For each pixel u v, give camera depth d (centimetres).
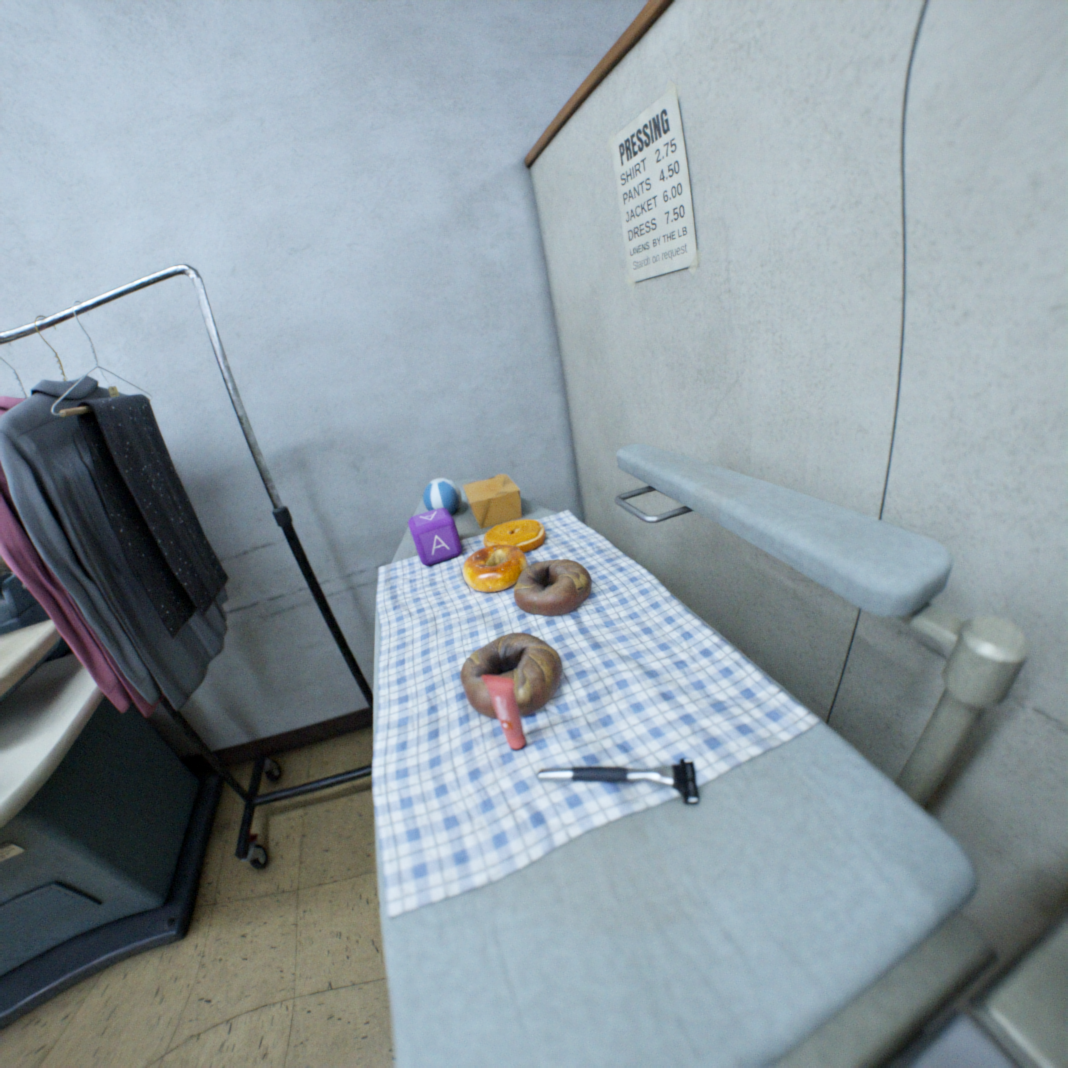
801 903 21.4
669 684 41.8
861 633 51.9
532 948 22.7
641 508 105.8
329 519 123.4
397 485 126.1
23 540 54.7
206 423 103.4
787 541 38.2
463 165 99.2
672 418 81.8
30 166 68.1
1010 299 25.8
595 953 21.8
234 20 69.6
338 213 95.2
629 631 50.4
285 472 114.7
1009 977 16.4
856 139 32.1
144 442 76.6
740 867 24.9
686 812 29.7
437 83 88.7
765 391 57.5
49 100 66.0
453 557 76.4
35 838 66.7
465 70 89.0
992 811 35.1
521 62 91.5
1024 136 22.4
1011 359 27.2
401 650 54.8
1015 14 21.9
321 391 110.2
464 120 94.5
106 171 72.5
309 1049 63.1
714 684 40.5
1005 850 34.3
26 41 63.4
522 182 105.0
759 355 56.4
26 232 71.4
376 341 109.9
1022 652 22.0
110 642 65.2
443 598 64.9
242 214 87.9
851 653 54.2
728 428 67.5
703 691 40.0
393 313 108.6
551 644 50.9
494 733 40.3
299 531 121.9
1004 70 22.5
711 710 37.8
